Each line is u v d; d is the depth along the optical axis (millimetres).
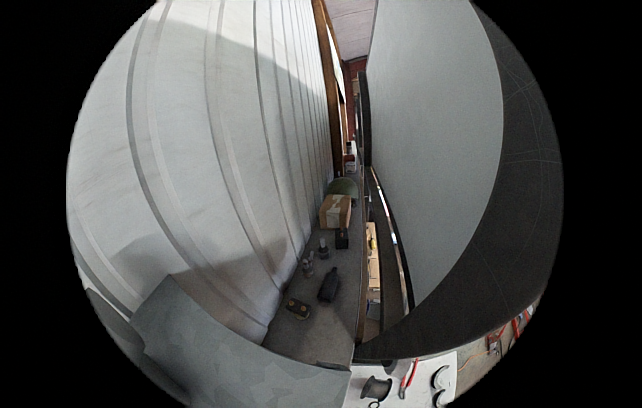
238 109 173
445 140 104
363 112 720
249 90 186
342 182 707
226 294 151
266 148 255
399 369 88
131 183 52
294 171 384
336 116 865
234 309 153
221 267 149
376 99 454
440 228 119
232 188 185
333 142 955
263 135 242
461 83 53
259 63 191
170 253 86
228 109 155
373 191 540
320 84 662
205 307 108
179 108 87
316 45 572
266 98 235
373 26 198
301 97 414
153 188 77
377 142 559
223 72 126
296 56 342
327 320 240
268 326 228
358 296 285
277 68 252
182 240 106
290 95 343
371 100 577
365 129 764
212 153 142
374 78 407
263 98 226
